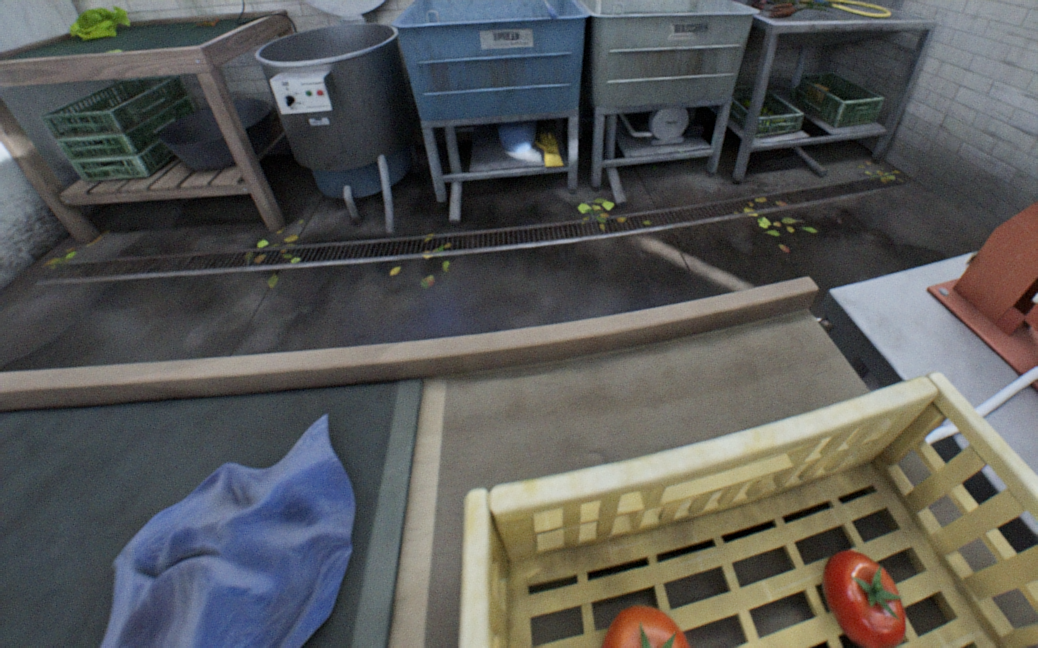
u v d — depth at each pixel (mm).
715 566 204
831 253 1509
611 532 212
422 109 1554
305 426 275
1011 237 329
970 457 185
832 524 218
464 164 2119
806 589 193
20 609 174
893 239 1560
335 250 1529
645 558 217
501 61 1502
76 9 1638
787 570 208
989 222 1574
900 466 252
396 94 1639
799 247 1548
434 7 1896
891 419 215
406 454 263
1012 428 266
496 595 166
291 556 187
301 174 2005
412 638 185
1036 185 1395
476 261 1509
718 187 1930
